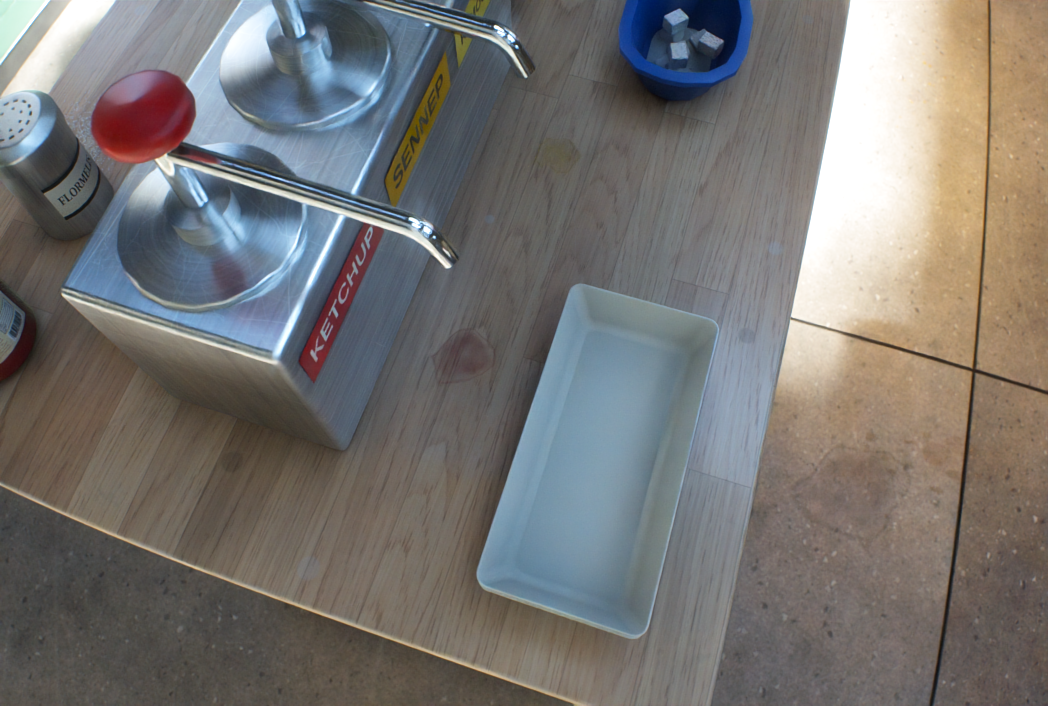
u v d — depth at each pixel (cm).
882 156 172.8
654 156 61.0
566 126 62.2
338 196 34.0
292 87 43.7
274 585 48.0
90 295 39.2
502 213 58.9
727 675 130.2
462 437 51.8
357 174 42.1
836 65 64.7
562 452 49.8
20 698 127.4
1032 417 148.1
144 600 135.0
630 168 60.5
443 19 38.4
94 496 50.2
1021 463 144.4
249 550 48.9
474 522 49.5
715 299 55.9
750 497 50.2
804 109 62.8
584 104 63.0
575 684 45.8
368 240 44.5
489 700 128.8
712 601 47.6
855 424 147.8
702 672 46.0
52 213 54.8
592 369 52.1
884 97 179.7
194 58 65.3
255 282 38.8
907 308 157.6
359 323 46.9
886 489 142.8
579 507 48.4
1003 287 159.6
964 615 133.5
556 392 50.9
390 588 48.0
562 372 51.4
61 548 138.4
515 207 59.1
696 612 47.3
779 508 141.4
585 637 46.8
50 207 54.2
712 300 55.9
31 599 134.5
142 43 66.2
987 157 174.0
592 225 58.5
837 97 179.6
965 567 136.9
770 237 58.0
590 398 51.2
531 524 47.9
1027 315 157.0
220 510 49.9
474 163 60.7
